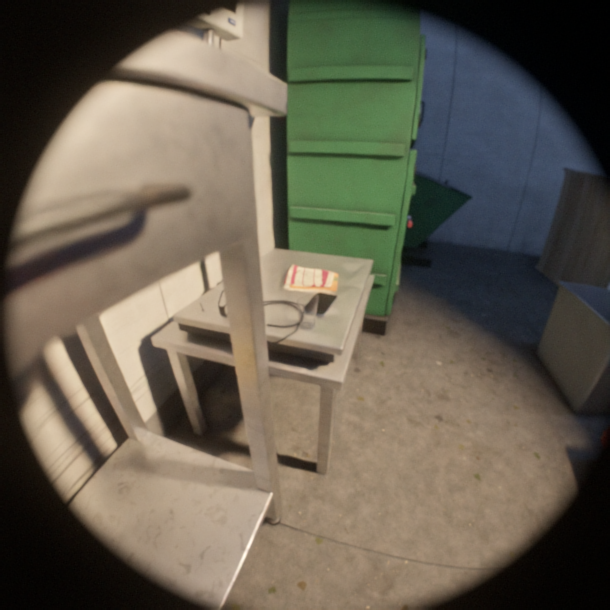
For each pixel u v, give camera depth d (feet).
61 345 1.812
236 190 0.856
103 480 1.924
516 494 2.511
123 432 2.466
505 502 2.450
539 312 6.069
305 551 2.135
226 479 2.058
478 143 9.154
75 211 0.295
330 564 2.047
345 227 4.469
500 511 2.375
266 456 1.747
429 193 7.230
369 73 3.316
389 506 2.489
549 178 8.912
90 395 2.094
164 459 2.161
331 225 4.517
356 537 2.244
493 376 4.138
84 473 2.037
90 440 2.106
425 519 2.368
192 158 0.644
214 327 2.206
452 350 4.725
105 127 0.415
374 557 2.095
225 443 3.050
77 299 0.435
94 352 1.801
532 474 2.690
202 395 3.670
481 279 7.744
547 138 8.324
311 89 3.658
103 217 0.335
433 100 8.926
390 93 3.431
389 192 4.043
